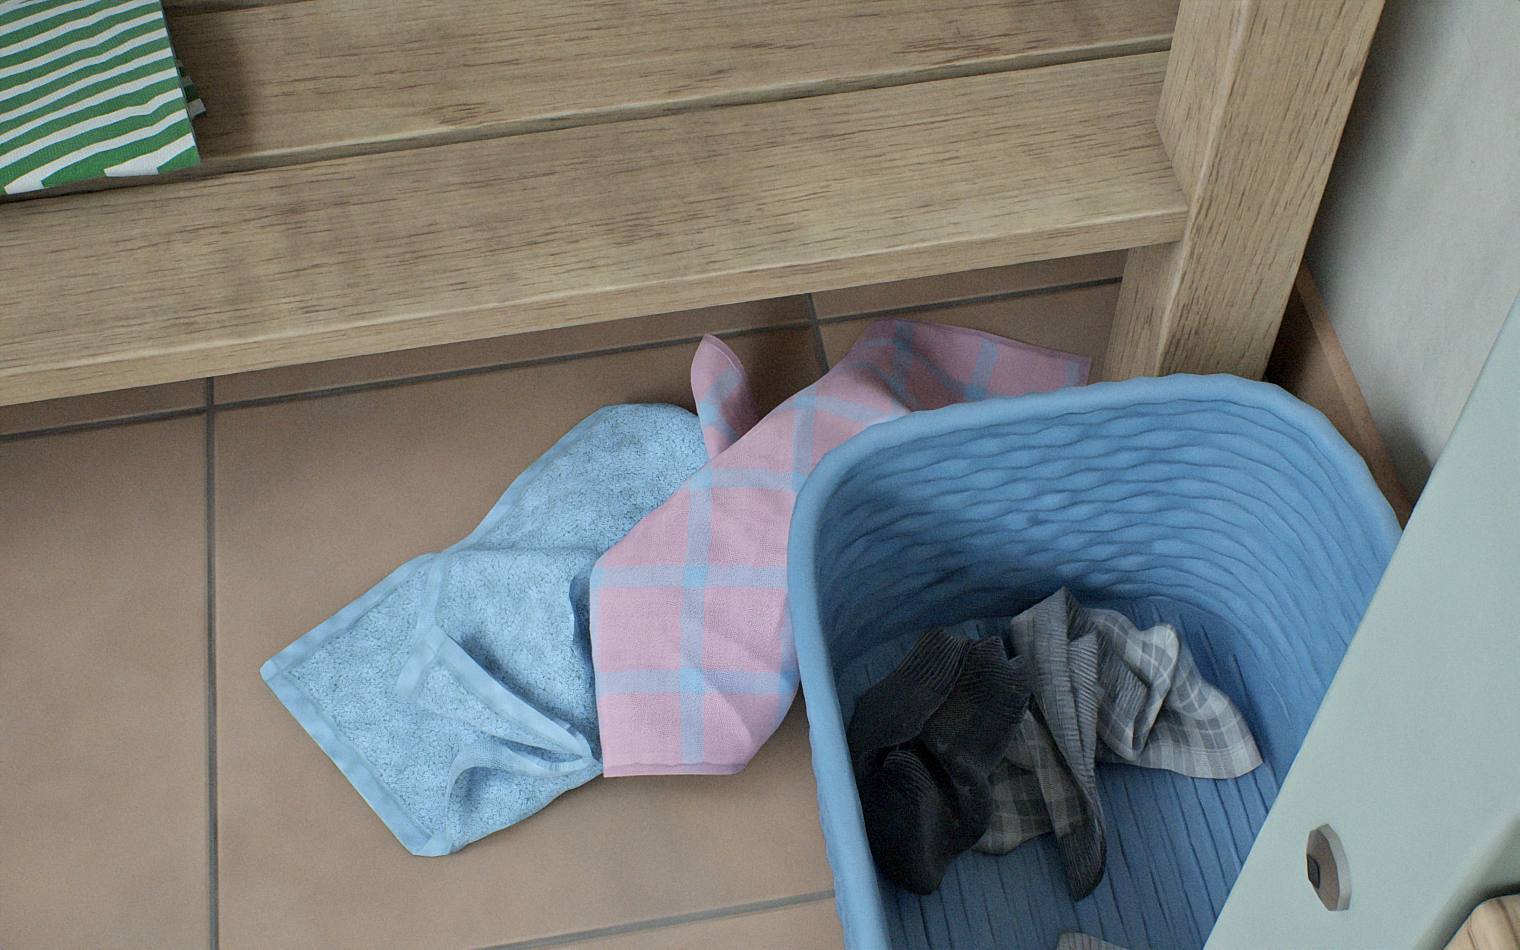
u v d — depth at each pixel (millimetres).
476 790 795
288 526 888
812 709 664
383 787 808
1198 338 822
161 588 870
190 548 882
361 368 940
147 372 732
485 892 786
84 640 856
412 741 815
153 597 868
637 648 778
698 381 867
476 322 740
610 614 779
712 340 876
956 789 769
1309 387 875
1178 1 824
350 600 865
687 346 945
